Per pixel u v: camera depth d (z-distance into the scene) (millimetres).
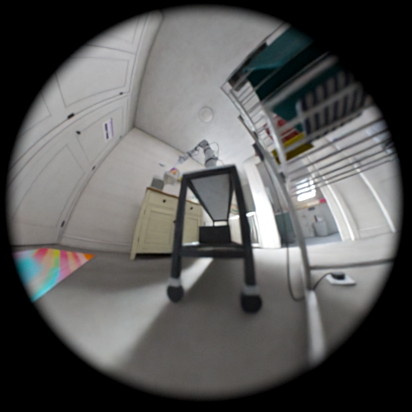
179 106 1136
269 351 60
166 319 150
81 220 605
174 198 1105
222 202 810
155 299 225
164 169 1562
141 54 384
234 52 480
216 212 1110
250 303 178
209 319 161
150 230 808
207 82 832
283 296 201
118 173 1007
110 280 260
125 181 1053
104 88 366
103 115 546
